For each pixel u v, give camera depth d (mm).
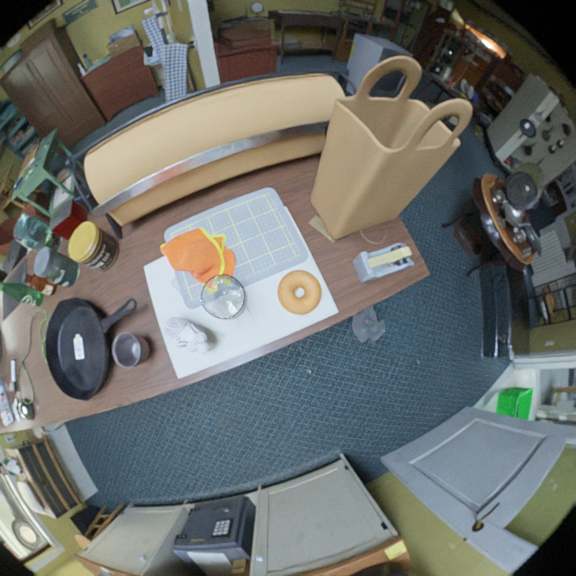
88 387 439
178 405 1316
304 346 1402
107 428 1251
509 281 1142
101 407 435
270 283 501
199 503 1063
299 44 1919
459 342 1399
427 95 2136
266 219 528
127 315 484
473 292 1480
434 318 1437
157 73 1726
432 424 1275
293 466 1239
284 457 1254
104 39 853
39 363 447
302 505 865
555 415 823
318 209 516
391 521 730
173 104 332
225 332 479
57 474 780
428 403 1312
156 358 466
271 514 854
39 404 418
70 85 1009
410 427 1279
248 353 471
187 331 392
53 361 425
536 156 1300
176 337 390
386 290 500
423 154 257
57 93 966
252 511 1000
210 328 481
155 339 474
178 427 1284
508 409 1105
